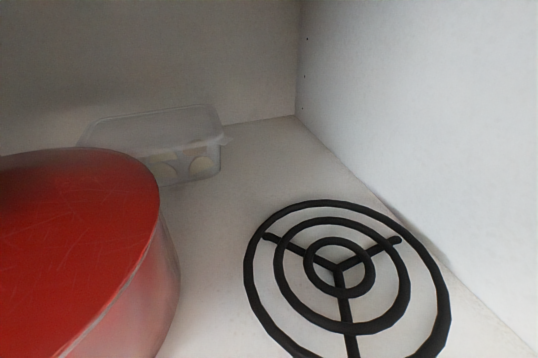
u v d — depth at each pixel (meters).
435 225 0.265
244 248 0.289
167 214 0.335
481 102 0.201
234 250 0.287
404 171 0.291
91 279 0.140
